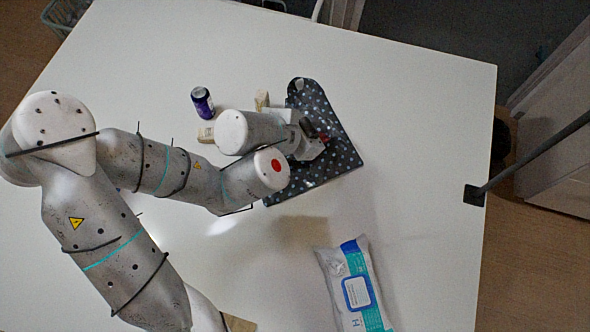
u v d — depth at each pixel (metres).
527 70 2.253
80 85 1.245
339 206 1.066
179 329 0.528
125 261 0.501
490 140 1.156
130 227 0.520
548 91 1.851
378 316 0.876
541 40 2.355
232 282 0.978
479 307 1.686
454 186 1.092
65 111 0.488
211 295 0.965
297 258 1.005
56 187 0.475
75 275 0.985
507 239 1.817
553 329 1.645
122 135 0.616
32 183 0.555
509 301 1.696
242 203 0.774
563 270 1.753
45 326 0.932
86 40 1.328
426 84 1.245
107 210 0.501
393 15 2.440
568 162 1.525
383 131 1.169
